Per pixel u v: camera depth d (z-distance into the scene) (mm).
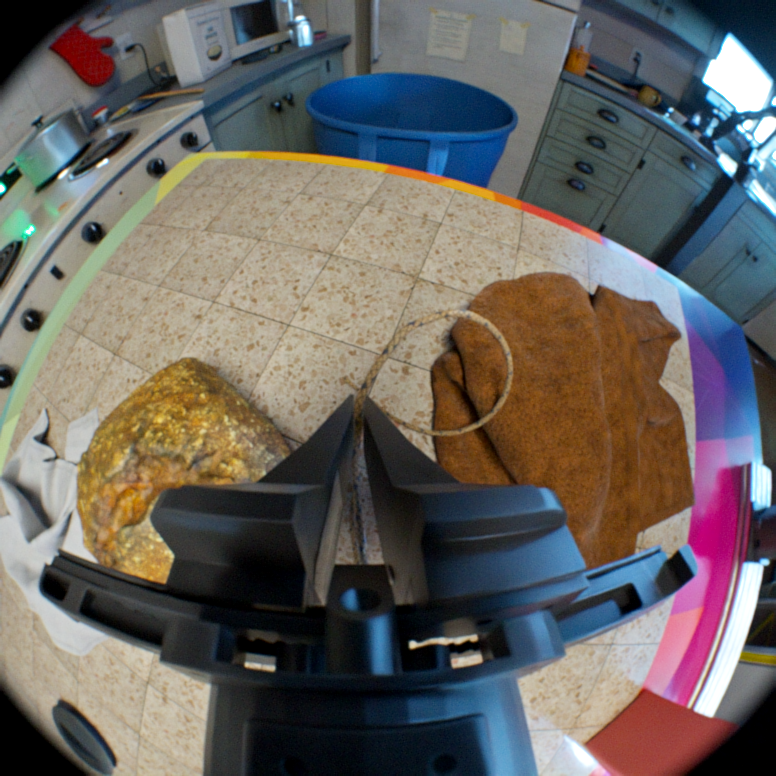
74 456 205
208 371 201
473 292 282
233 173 362
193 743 119
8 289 246
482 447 219
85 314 271
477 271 292
